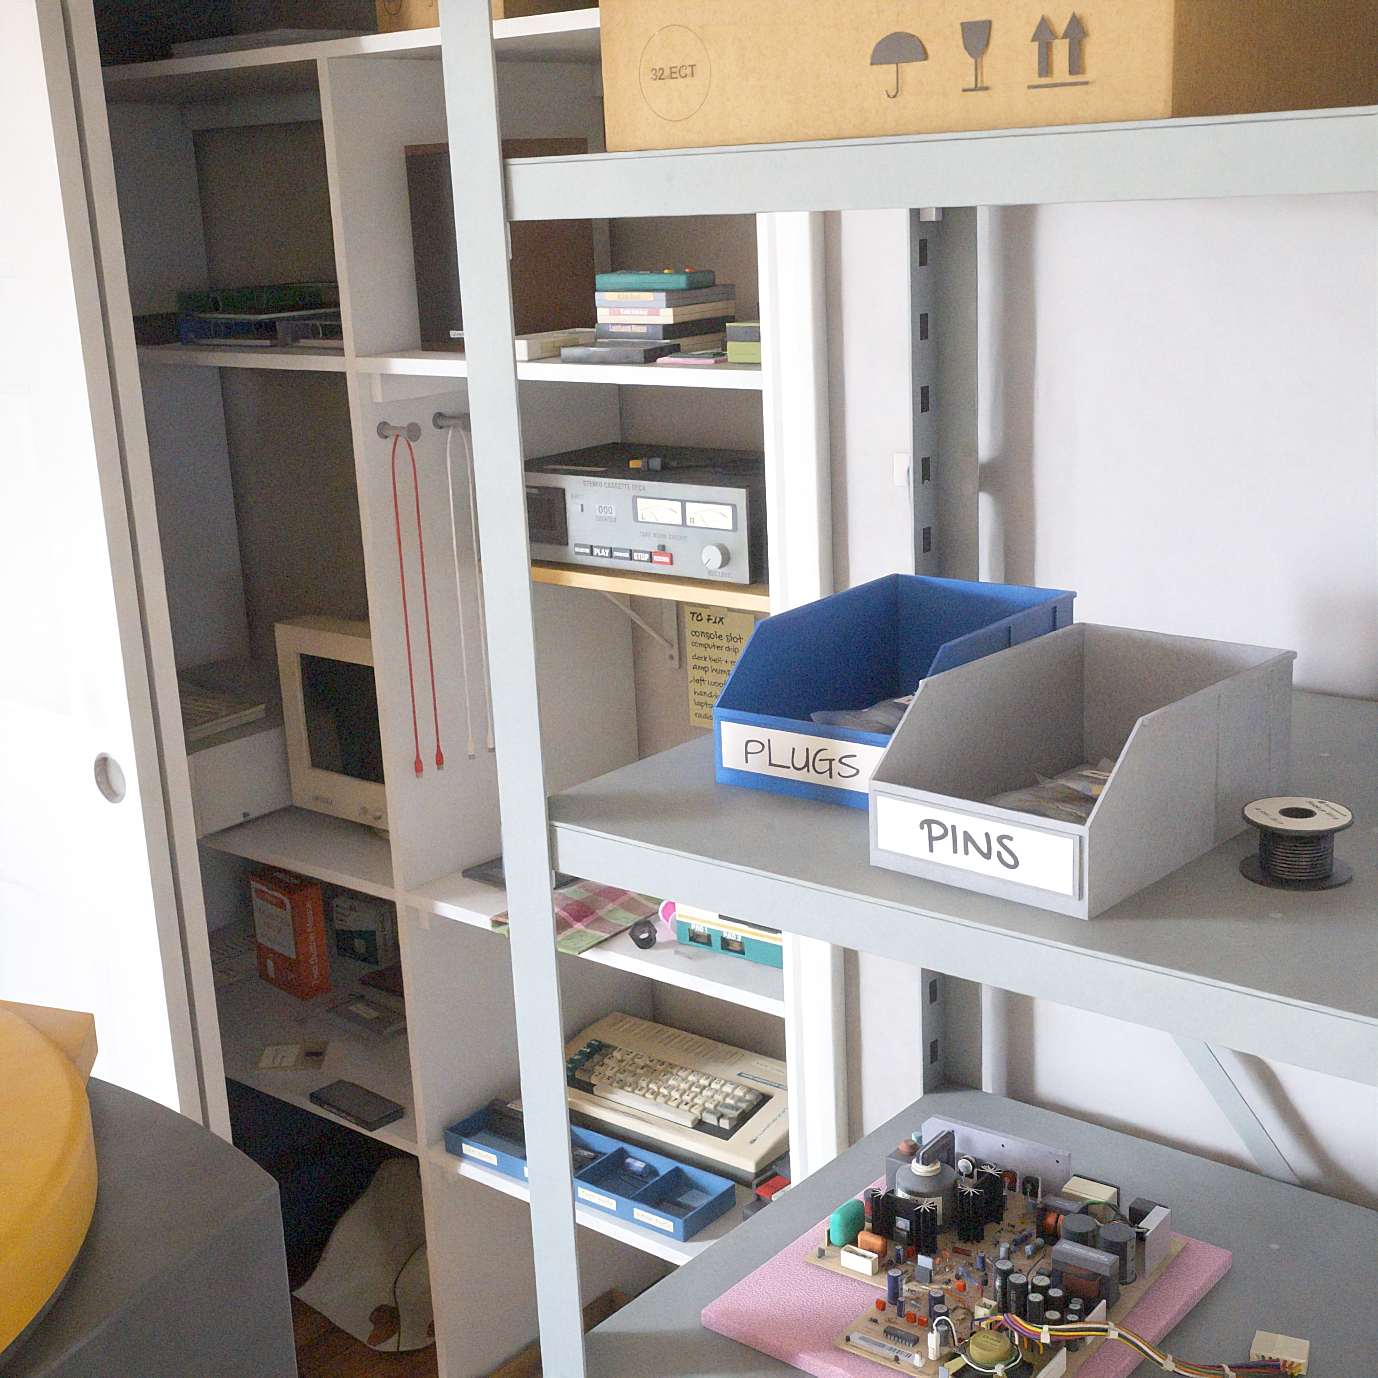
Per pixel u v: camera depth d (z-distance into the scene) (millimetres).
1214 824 959
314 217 2923
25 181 2097
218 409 3164
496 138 954
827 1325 1162
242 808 2688
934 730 982
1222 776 958
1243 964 824
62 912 2430
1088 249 1285
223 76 2416
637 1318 1199
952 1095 1464
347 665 2528
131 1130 915
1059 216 1293
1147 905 893
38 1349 738
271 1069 2757
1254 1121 1332
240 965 3129
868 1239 1221
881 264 1391
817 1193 1334
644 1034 2663
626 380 1984
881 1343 1135
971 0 815
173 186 3043
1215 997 811
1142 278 1265
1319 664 1249
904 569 1441
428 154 2203
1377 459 1194
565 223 2243
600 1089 2536
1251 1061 1349
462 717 2461
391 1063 2766
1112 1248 1178
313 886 2971
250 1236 842
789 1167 2313
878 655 1224
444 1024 2511
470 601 2444
